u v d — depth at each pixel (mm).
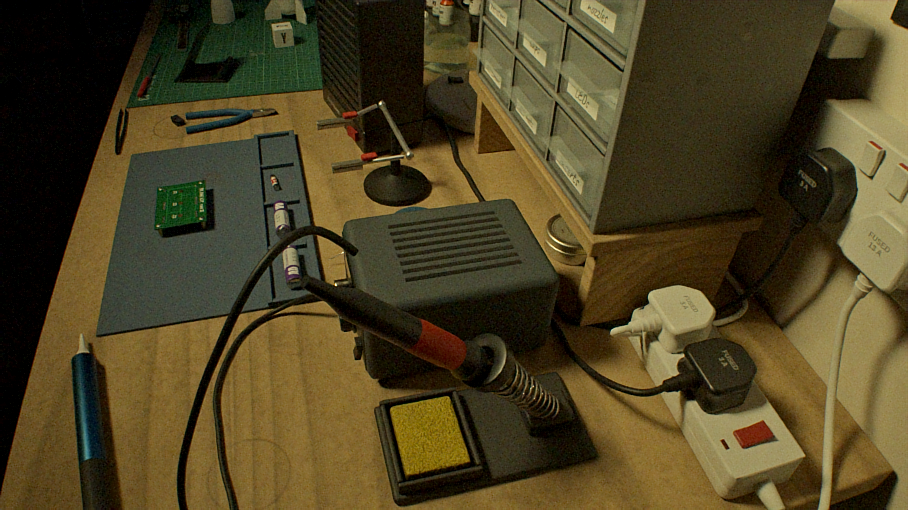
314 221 630
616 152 414
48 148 2130
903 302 377
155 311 523
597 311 516
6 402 1311
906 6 374
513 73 574
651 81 384
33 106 2375
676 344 461
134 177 676
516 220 499
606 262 479
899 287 369
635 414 464
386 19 623
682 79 389
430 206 656
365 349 452
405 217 497
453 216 499
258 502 400
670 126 412
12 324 1488
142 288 544
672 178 444
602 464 431
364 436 443
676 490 416
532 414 431
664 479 423
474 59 952
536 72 519
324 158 721
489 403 460
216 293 543
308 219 620
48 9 2536
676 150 427
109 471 410
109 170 691
